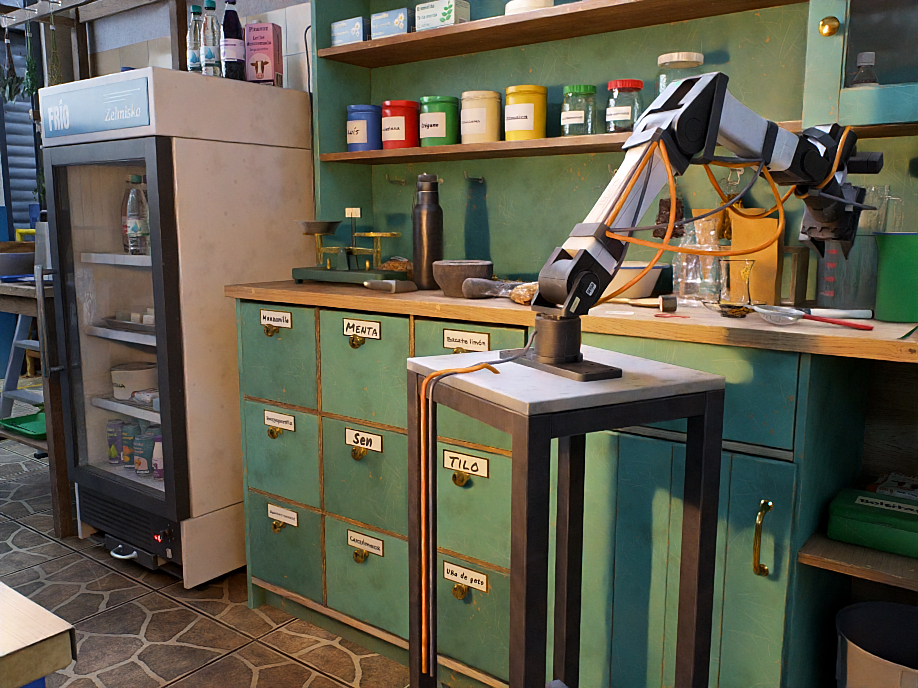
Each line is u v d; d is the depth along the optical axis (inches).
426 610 42.38
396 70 90.55
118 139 84.20
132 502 90.98
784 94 65.90
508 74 81.68
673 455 53.64
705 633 42.02
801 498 49.80
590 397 36.08
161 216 80.93
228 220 87.30
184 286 83.71
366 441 72.33
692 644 41.80
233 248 88.19
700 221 65.64
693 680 42.08
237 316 81.72
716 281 71.27
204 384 86.87
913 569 47.85
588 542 58.55
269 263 92.40
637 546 56.13
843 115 55.07
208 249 85.62
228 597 89.27
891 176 61.92
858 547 51.05
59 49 129.72
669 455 53.81
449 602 68.71
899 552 49.72
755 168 48.51
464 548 66.92
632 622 57.13
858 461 64.40
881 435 64.63
